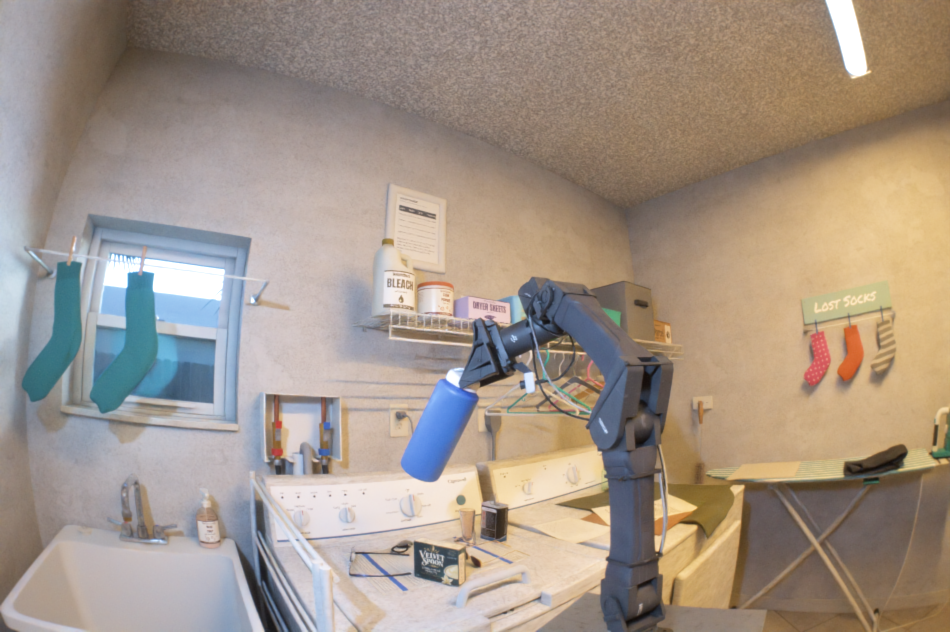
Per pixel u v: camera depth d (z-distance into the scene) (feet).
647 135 5.746
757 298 5.936
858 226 4.350
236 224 3.771
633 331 6.082
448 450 2.463
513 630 1.964
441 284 4.240
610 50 4.053
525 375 2.379
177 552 2.448
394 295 3.960
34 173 1.817
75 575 1.671
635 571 1.430
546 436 5.895
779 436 5.262
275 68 4.123
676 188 7.369
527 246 6.318
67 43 1.531
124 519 1.960
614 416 1.610
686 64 4.057
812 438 4.752
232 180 3.783
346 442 4.136
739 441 5.864
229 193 3.751
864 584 3.103
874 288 4.083
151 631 1.959
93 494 2.347
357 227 4.649
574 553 2.894
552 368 6.197
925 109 2.833
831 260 4.793
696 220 7.042
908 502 2.952
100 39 2.123
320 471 3.895
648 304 6.515
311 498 3.160
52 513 1.958
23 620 0.581
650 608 1.404
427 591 2.266
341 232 4.515
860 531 3.558
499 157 6.317
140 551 2.219
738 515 3.842
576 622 1.838
